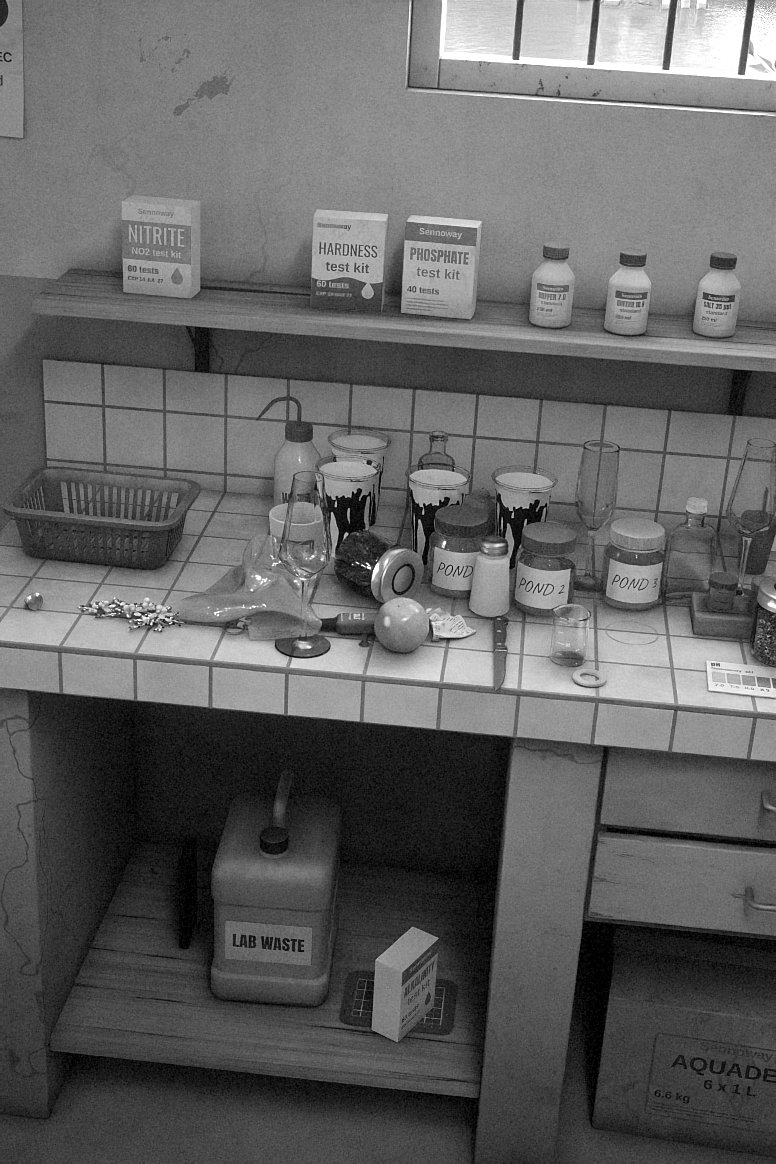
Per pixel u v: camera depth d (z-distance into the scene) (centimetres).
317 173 237.9
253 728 278.4
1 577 225.1
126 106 236.7
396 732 275.8
